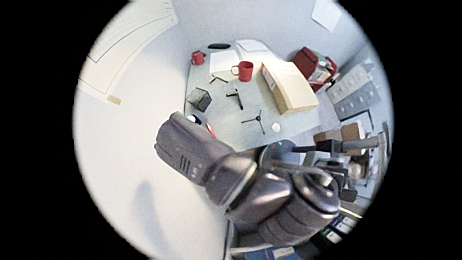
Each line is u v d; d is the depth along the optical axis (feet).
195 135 0.267
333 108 4.139
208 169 0.222
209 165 0.223
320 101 4.370
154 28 0.345
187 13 0.797
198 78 1.518
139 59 0.365
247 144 1.111
